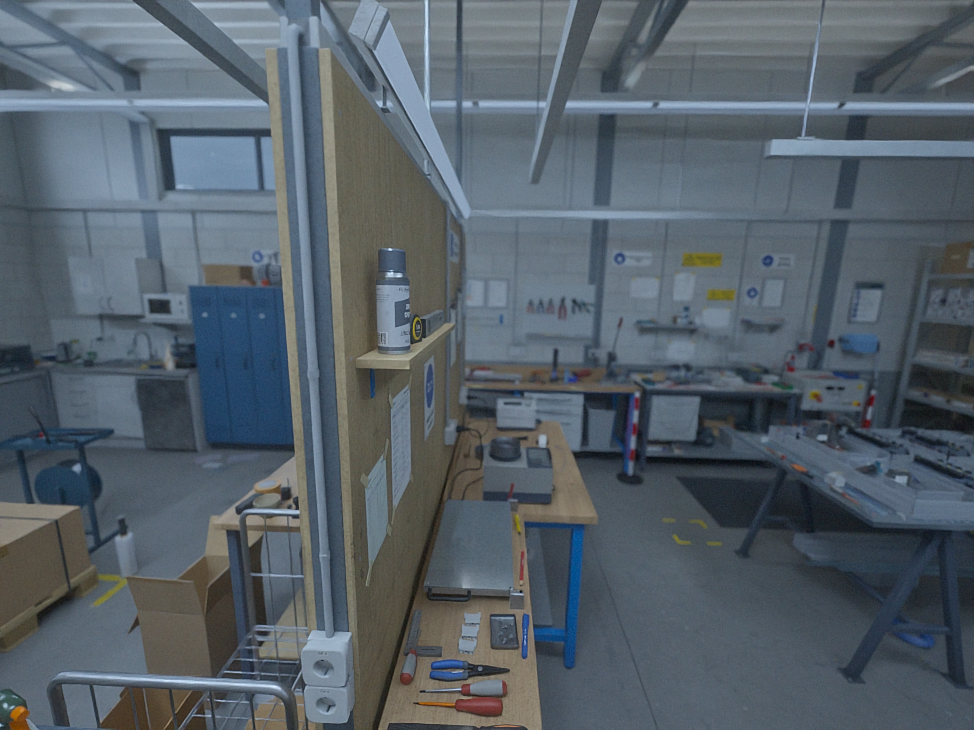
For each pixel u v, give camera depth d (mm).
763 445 2638
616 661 2079
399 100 995
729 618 2366
